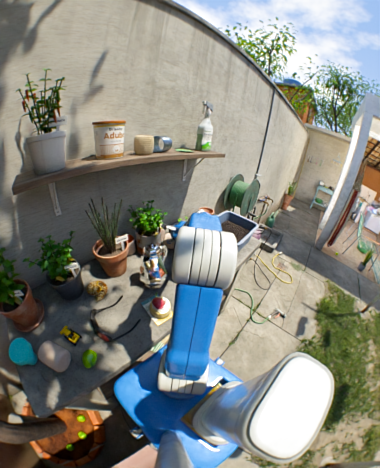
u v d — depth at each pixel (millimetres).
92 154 551
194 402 345
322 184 4060
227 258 234
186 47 522
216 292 251
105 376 368
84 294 596
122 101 517
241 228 1040
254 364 1107
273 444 74
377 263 2431
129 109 557
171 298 652
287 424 91
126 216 824
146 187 835
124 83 475
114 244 661
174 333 267
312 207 4584
